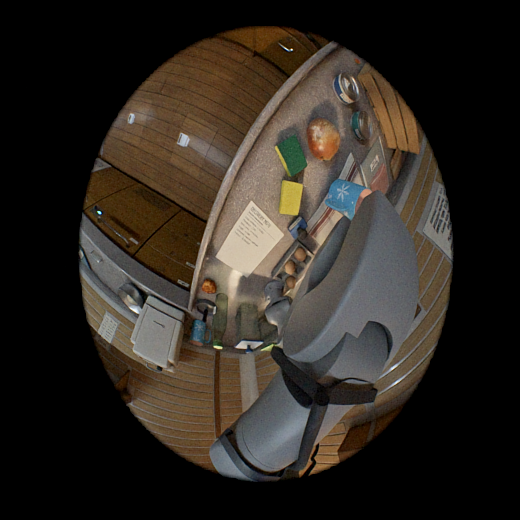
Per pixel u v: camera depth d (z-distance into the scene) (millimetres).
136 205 490
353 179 282
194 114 546
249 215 307
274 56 263
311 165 256
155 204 672
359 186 199
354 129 181
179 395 343
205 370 602
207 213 1112
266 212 313
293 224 331
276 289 459
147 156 562
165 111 401
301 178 274
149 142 495
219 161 868
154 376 303
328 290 51
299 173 266
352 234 52
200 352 681
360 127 161
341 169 265
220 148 804
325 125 158
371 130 157
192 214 1073
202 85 393
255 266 408
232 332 708
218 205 251
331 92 132
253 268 412
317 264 93
